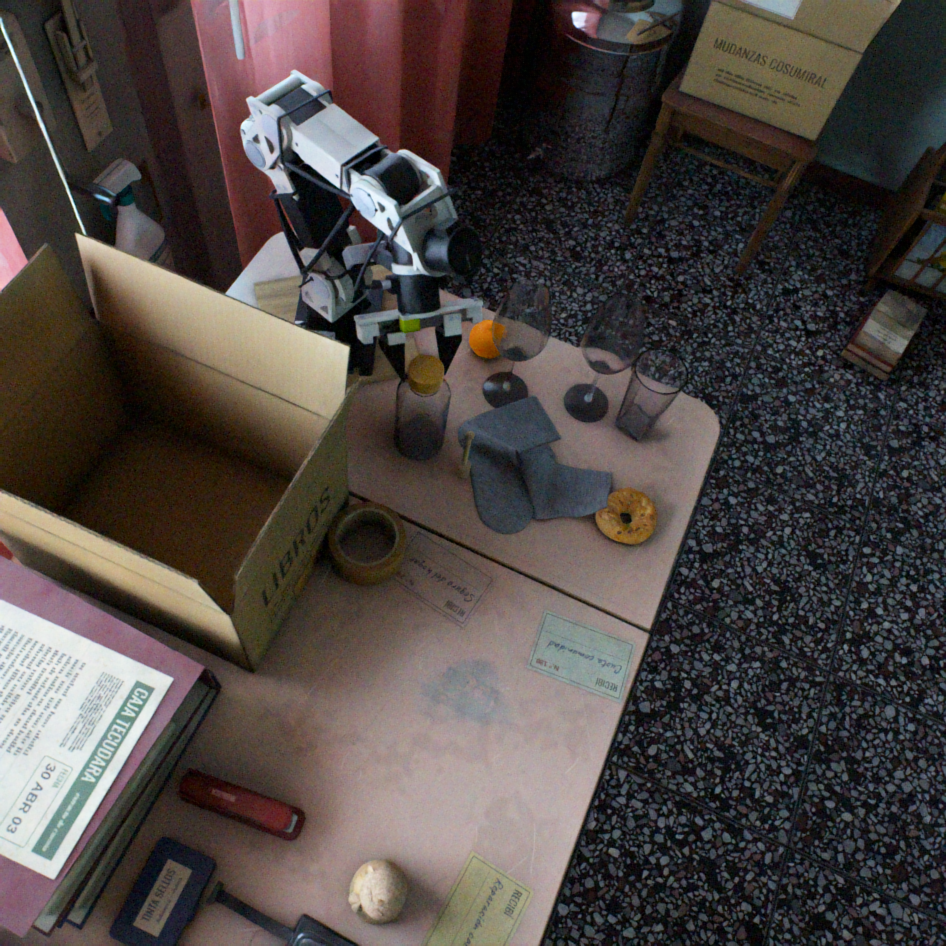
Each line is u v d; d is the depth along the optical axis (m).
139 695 0.917
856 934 1.713
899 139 2.536
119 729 0.898
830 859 1.776
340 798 1.031
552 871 1.018
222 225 1.891
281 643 1.112
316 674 1.098
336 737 1.064
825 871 1.763
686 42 2.572
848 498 2.200
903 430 2.322
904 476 2.251
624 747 1.839
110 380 1.139
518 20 2.556
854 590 2.077
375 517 1.180
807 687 1.947
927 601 2.084
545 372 1.364
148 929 0.933
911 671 1.993
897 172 2.619
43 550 1.004
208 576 1.139
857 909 1.735
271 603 1.031
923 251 2.411
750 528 2.127
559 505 1.250
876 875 1.770
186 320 0.988
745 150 2.207
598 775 1.077
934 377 2.423
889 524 2.176
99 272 0.985
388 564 1.127
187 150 1.648
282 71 1.379
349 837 1.012
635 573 1.214
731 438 2.249
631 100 2.405
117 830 0.920
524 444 1.290
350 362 1.307
